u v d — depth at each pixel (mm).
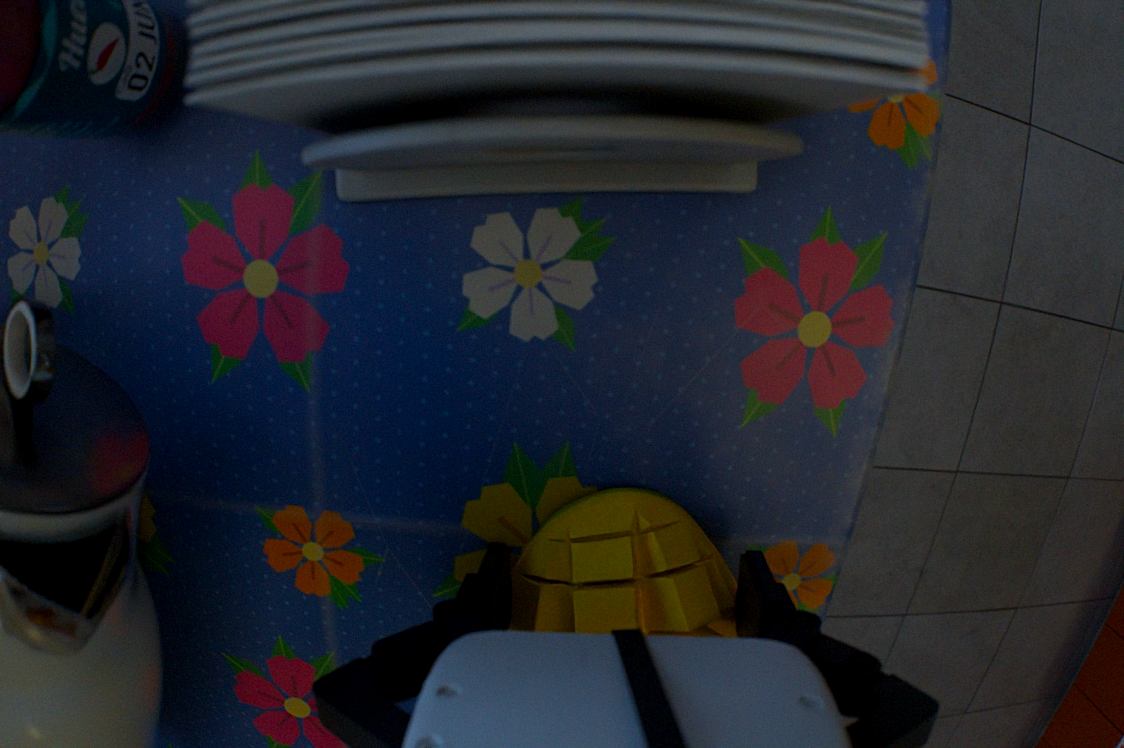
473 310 207
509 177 187
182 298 199
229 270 197
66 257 190
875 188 200
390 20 80
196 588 237
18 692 119
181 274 196
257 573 236
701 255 205
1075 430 1090
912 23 83
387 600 242
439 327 208
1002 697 1333
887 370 222
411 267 202
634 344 214
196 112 179
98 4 118
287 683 255
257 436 217
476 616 184
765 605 189
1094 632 1297
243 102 91
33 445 127
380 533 232
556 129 101
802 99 111
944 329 1004
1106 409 1080
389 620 245
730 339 215
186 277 197
